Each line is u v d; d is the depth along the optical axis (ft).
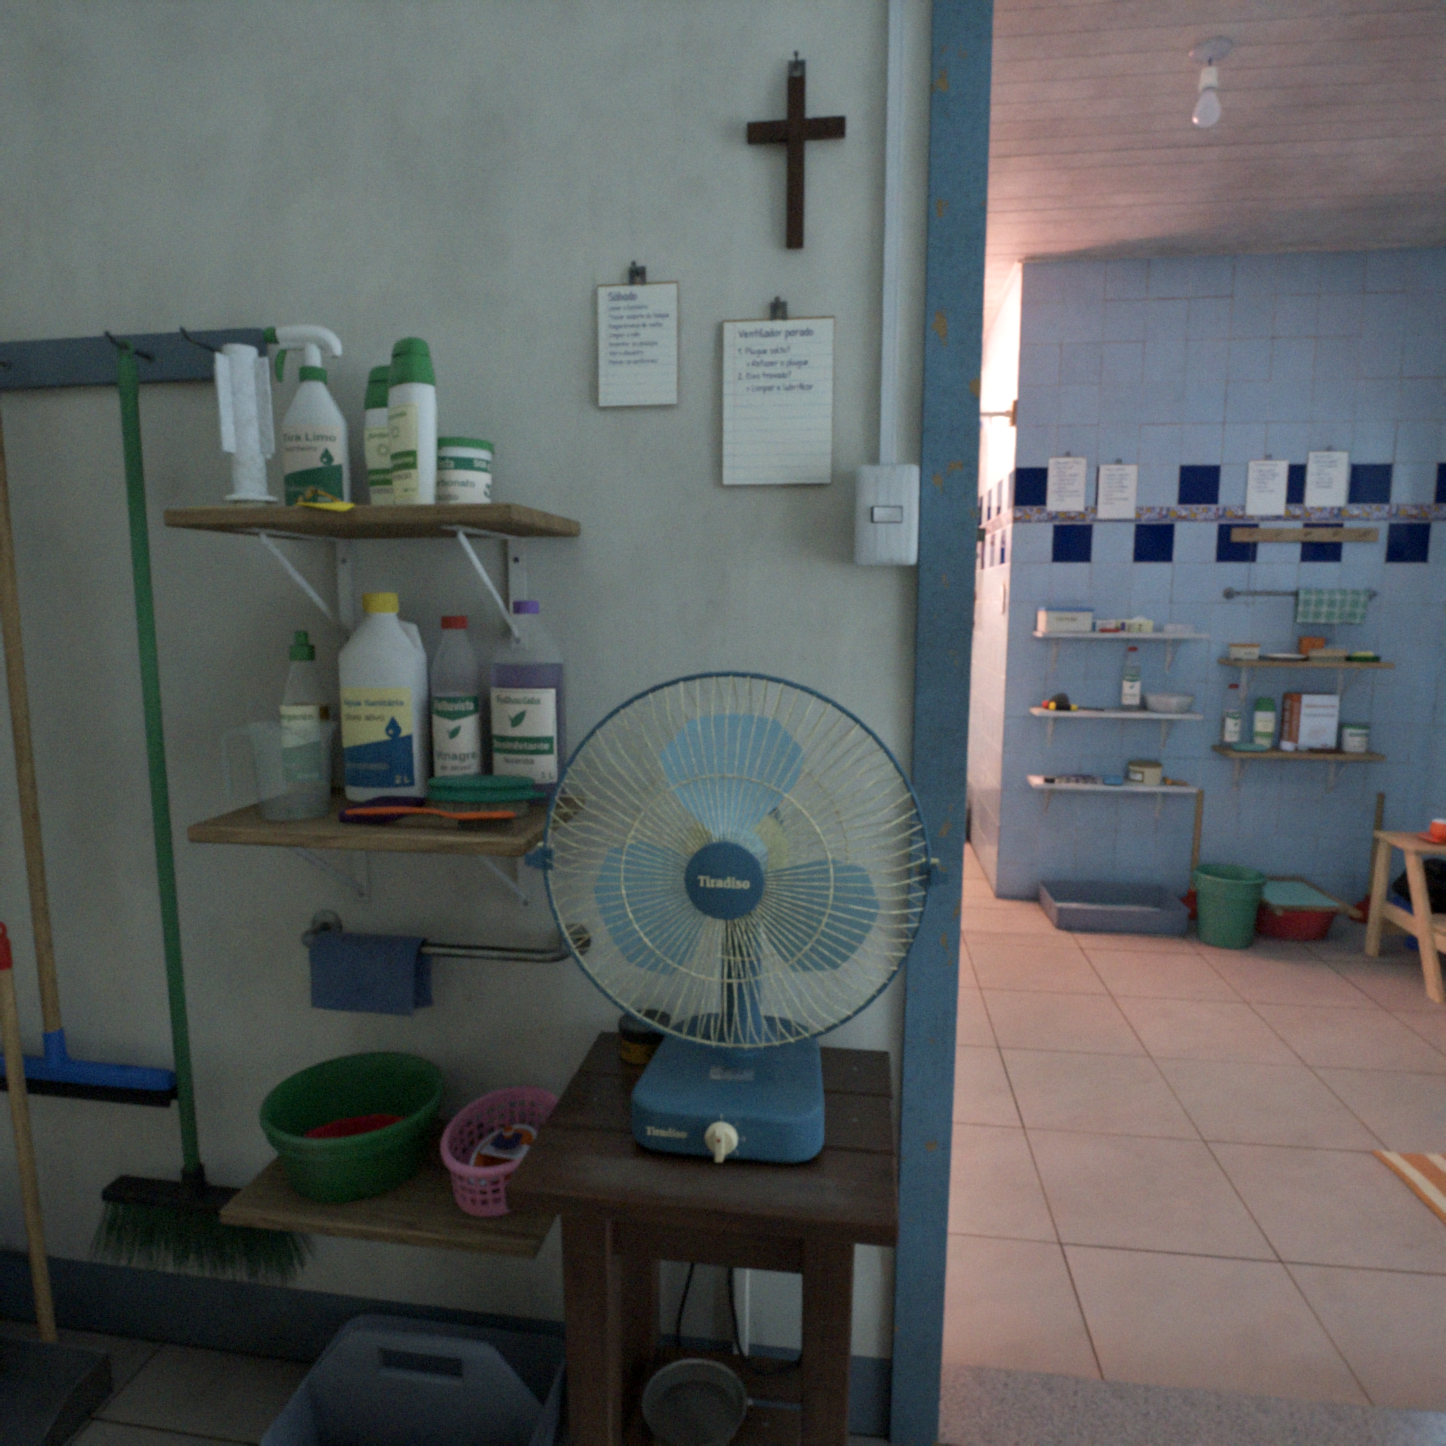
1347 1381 4.722
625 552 4.037
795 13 3.649
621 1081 3.807
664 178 3.805
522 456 4.045
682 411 3.922
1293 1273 5.506
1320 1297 5.309
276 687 4.361
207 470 4.265
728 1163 3.251
